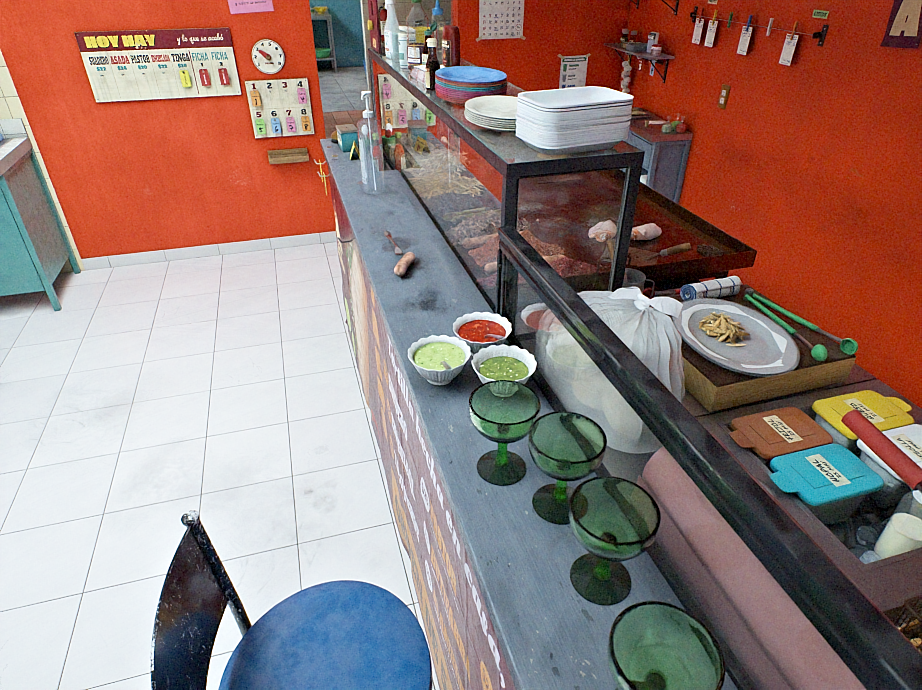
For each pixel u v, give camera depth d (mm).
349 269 2516
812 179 2667
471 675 1156
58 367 3021
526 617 782
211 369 3006
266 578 2006
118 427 2640
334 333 3288
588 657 738
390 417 1846
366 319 2119
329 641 1053
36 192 3460
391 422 1839
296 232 4200
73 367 3020
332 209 4185
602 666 728
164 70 3458
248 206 4013
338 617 1090
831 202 2579
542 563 851
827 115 2546
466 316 1307
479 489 968
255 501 2285
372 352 2086
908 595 856
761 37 2870
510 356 1206
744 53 2954
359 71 10381
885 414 1201
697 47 3362
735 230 3227
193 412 2725
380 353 1851
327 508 2257
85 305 3548
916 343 2268
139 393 2843
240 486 2353
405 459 1645
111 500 2290
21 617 1888
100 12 3248
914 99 2163
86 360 3071
